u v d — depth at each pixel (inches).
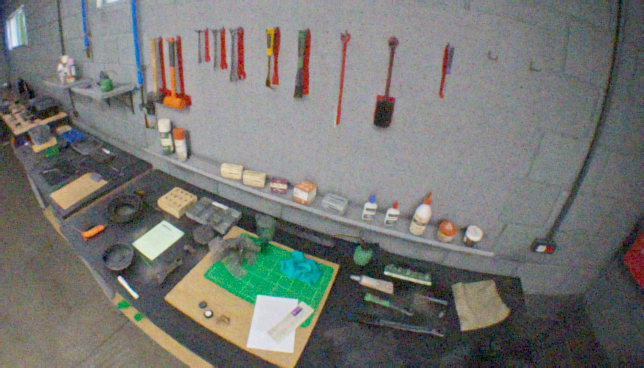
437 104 28.96
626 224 12.58
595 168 17.06
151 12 47.97
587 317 14.01
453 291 29.62
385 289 32.56
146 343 48.55
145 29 51.52
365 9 29.76
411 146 32.40
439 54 26.96
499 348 16.34
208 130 50.40
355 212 37.94
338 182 40.02
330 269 36.84
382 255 39.34
